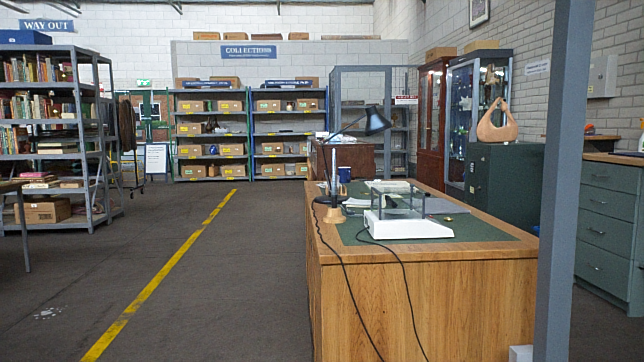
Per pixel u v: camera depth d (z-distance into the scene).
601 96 3.143
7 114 4.315
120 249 3.861
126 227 4.680
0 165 4.758
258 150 8.578
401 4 8.911
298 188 7.231
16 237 4.347
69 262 3.525
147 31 11.626
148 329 2.351
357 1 11.602
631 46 2.966
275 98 8.450
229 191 7.026
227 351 2.110
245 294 2.801
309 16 11.821
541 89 4.009
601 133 3.257
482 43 4.551
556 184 1.041
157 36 11.658
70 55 4.535
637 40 2.919
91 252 3.788
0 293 2.906
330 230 1.463
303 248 3.795
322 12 11.827
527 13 4.229
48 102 4.327
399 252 1.210
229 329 2.332
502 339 1.278
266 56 8.319
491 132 4.078
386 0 10.270
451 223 1.535
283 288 2.891
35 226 4.376
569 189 1.043
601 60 3.138
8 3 8.404
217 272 3.222
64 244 4.058
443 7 6.500
